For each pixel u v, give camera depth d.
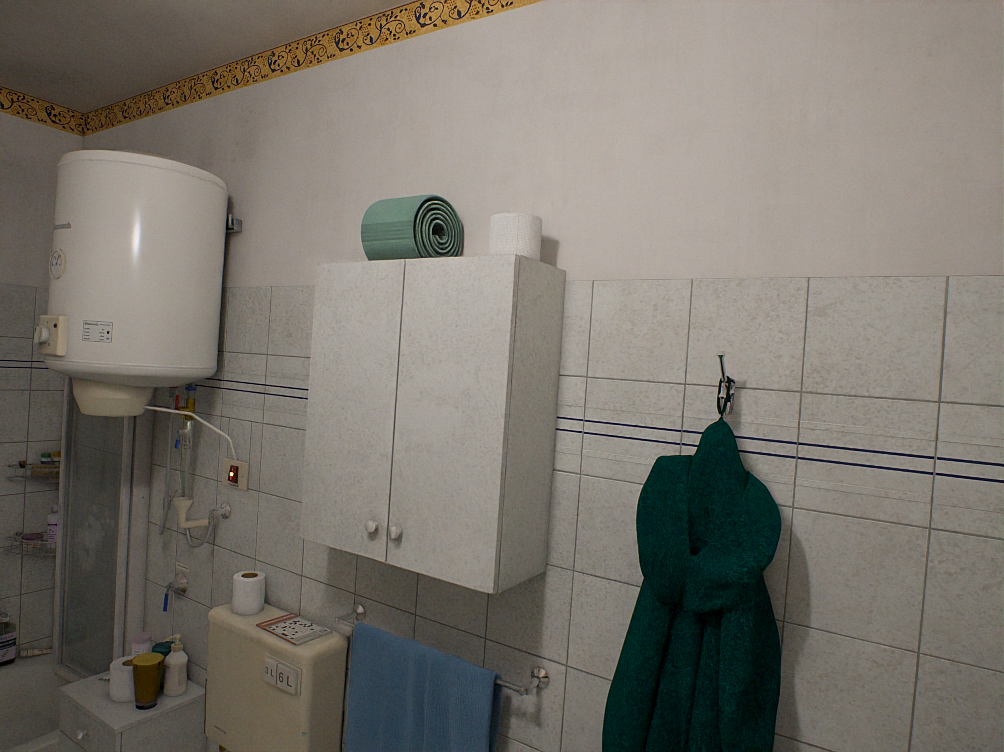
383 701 1.503
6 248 2.378
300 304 1.818
